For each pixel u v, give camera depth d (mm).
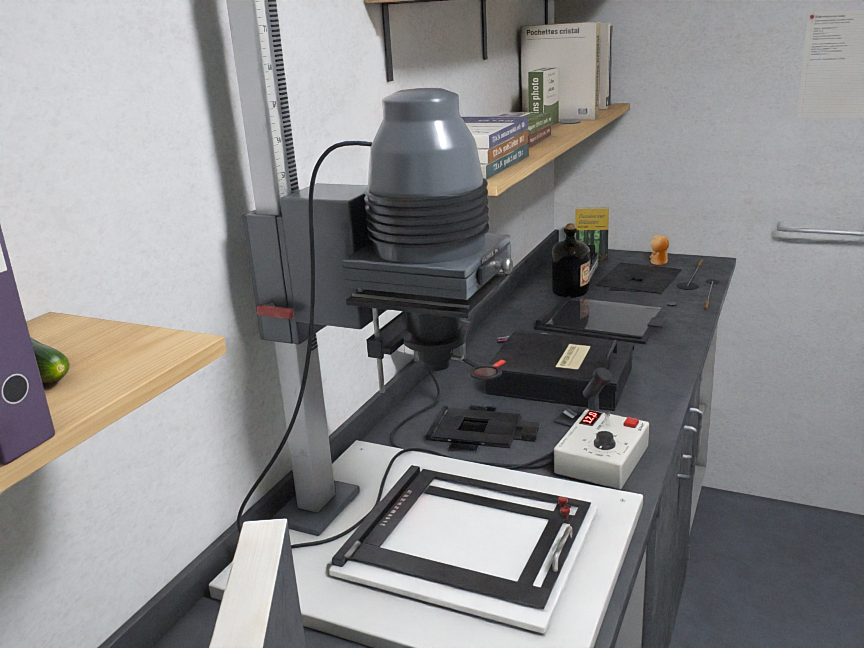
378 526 1288
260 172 1143
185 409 1173
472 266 1017
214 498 1257
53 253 936
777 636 2265
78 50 938
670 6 2438
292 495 1430
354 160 1538
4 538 916
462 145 1008
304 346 1255
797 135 2419
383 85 1611
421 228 1010
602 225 2628
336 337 1547
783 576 2493
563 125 2200
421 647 1071
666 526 1755
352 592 1180
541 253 2679
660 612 1831
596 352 1824
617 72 2572
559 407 1731
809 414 2709
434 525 1294
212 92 1154
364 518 1341
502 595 1122
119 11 986
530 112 2165
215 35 1148
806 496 2819
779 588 2444
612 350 1754
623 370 1762
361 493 1420
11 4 854
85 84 952
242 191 1240
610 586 1162
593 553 1231
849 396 2632
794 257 2548
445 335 1123
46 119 908
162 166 1080
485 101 2123
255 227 1164
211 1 1133
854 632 2262
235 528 1288
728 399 2810
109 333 857
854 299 2518
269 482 1391
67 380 748
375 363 1707
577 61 2232
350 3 1466
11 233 883
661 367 1886
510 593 1125
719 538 2683
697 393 2095
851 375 2606
